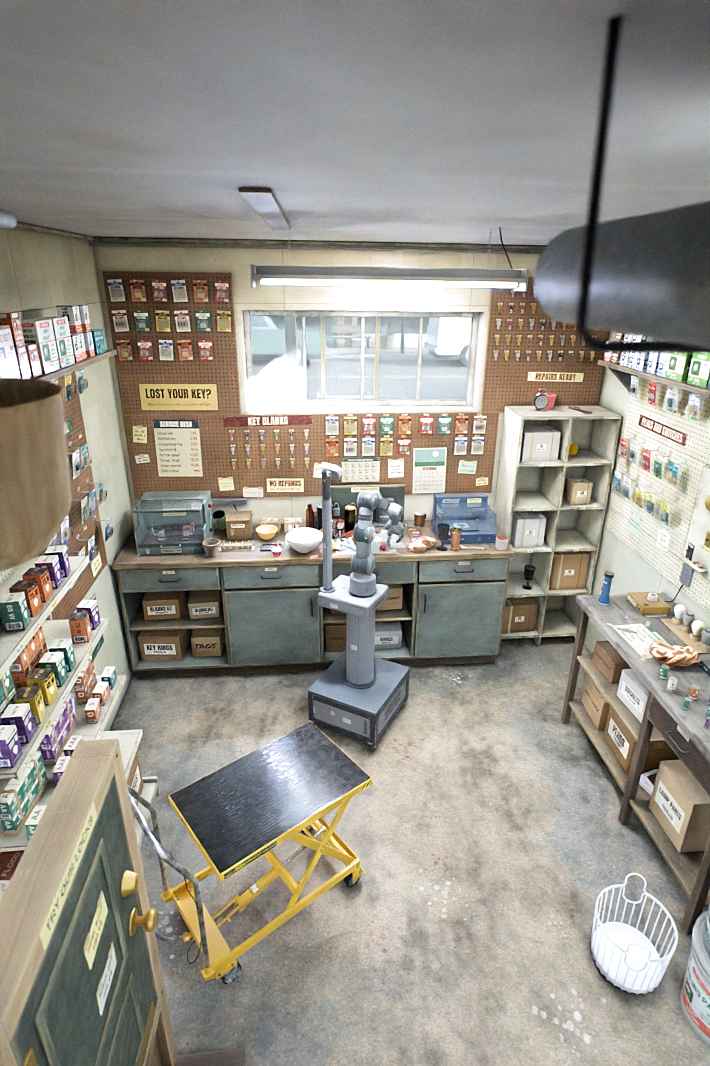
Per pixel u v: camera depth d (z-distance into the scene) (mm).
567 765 3447
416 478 4327
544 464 3996
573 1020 2260
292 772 2545
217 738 3615
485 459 4324
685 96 754
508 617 4495
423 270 2664
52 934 1145
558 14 529
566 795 3245
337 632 4214
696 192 1532
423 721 3780
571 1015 2275
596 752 3545
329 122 900
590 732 3445
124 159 1208
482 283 2682
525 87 726
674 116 843
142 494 4182
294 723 3748
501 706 3921
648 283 551
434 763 3451
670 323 543
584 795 3247
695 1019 2212
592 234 599
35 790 2175
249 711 3845
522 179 1374
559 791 3270
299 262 3722
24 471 715
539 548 4270
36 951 1075
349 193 1640
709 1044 2186
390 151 1097
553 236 3059
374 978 2384
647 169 1233
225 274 3690
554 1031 2226
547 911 2646
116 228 2942
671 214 559
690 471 3229
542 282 798
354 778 2520
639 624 3185
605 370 4156
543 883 2769
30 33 588
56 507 780
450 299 3893
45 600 2254
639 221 608
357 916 2615
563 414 3935
